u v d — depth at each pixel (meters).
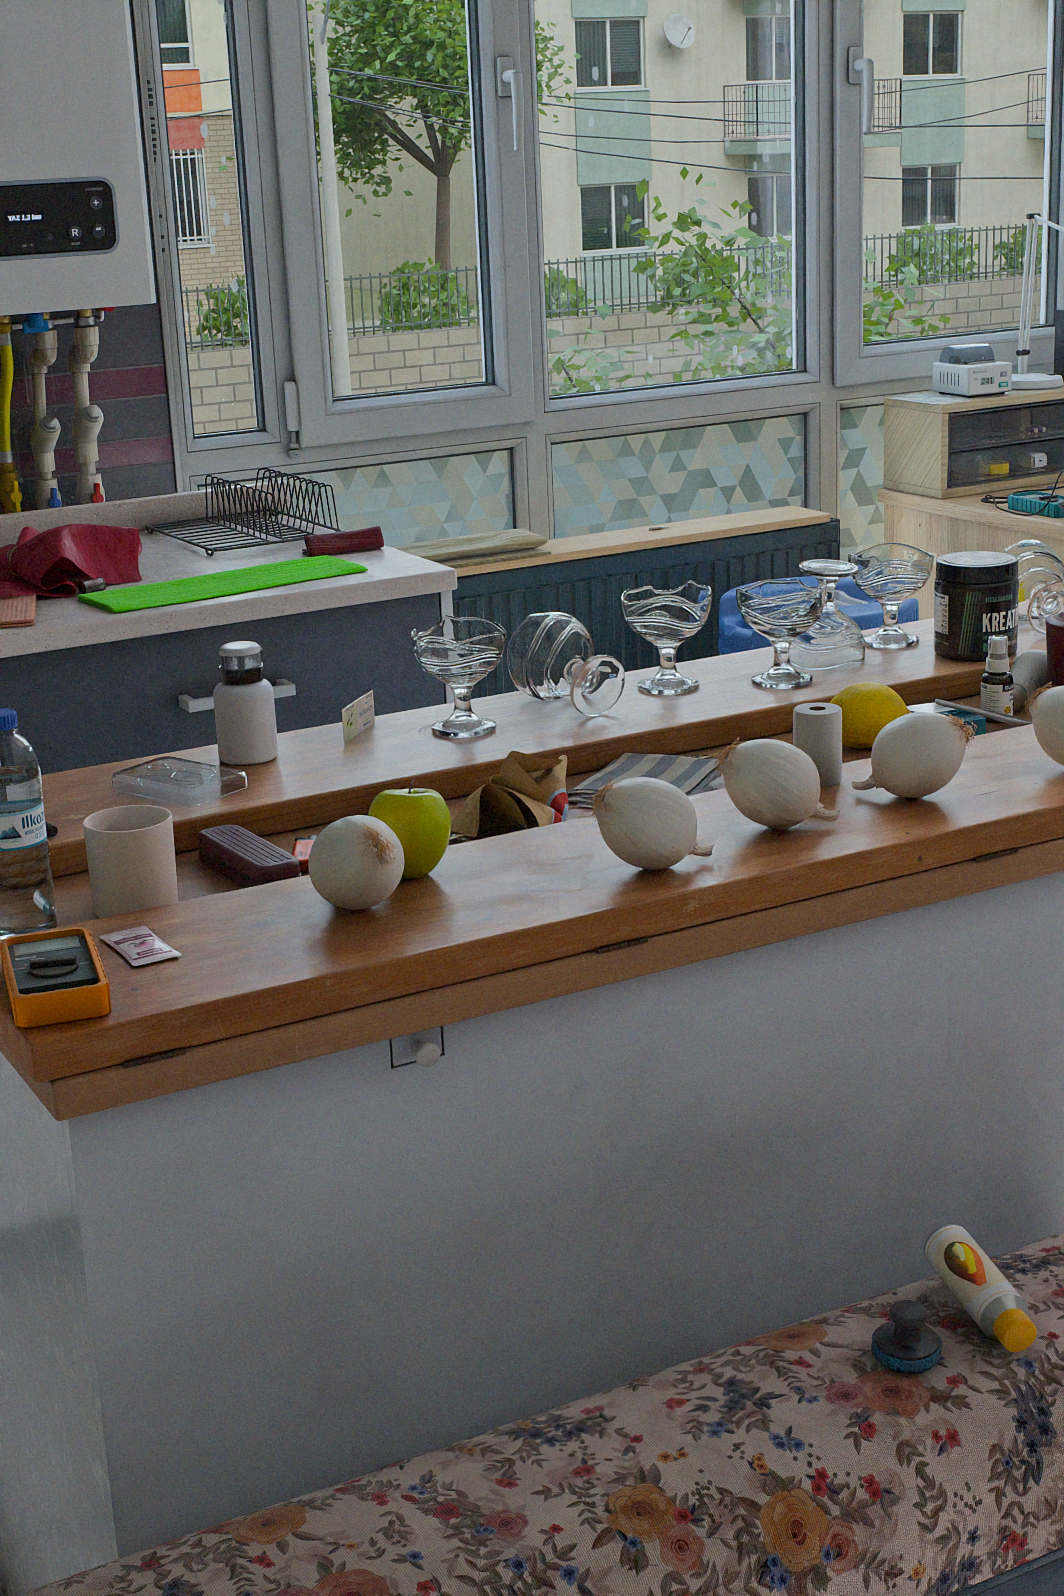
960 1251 1.957
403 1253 1.877
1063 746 2.153
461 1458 1.786
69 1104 1.663
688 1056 1.974
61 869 2.107
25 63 3.138
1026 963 2.150
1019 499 4.064
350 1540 1.687
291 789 2.239
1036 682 2.543
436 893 1.918
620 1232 1.986
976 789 2.142
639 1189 1.984
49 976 1.704
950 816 2.065
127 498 3.677
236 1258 1.798
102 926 1.873
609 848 2.016
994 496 4.237
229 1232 1.789
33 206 3.191
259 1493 1.865
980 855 2.050
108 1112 1.710
